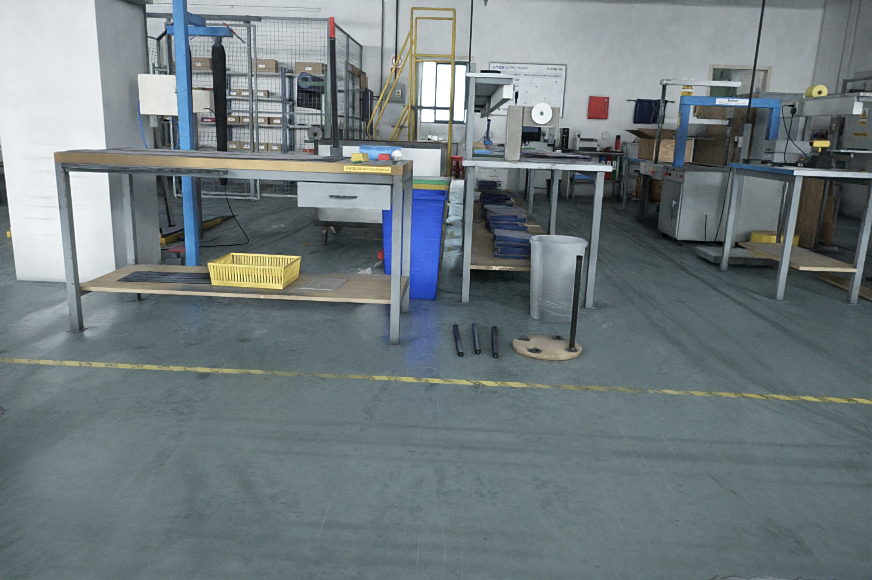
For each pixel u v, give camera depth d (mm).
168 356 2752
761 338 3314
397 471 1895
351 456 1972
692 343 3191
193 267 3512
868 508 1793
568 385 2594
